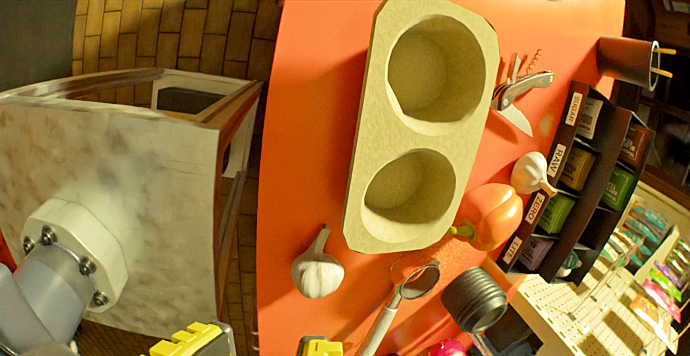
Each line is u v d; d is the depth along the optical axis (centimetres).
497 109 23.6
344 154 23.1
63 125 15.8
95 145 18.1
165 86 71.4
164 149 20.8
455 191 22.3
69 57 60.1
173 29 74.0
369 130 17.5
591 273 67.5
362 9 17.6
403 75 20.7
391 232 23.6
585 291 57.0
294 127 20.8
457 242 33.5
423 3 14.1
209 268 28.3
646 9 123.9
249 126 87.8
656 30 128.7
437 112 21.3
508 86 22.5
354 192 19.5
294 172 22.6
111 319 28.0
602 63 25.1
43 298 11.5
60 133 15.9
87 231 18.9
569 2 20.7
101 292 20.4
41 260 13.4
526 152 29.7
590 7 21.5
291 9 16.4
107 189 20.4
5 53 39.2
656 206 94.6
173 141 20.8
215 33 80.2
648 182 175.4
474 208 25.1
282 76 18.6
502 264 38.1
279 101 19.5
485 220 24.0
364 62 19.7
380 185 25.3
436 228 23.8
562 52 24.0
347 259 29.1
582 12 21.7
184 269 27.4
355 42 18.8
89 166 18.6
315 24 17.4
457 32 16.5
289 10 16.4
